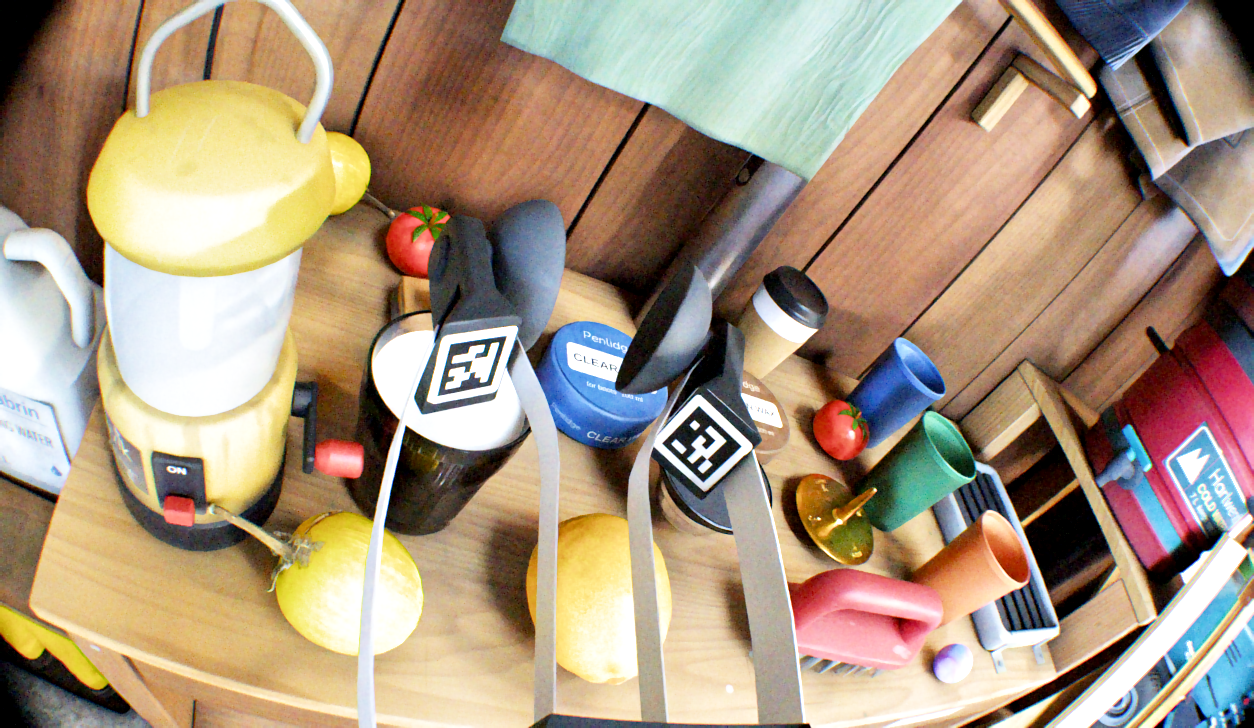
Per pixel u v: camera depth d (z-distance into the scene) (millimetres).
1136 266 635
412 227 433
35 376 280
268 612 255
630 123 476
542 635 100
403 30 390
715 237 491
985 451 775
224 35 352
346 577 228
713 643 382
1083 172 526
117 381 182
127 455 197
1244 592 691
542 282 143
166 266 139
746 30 336
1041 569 1432
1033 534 1219
